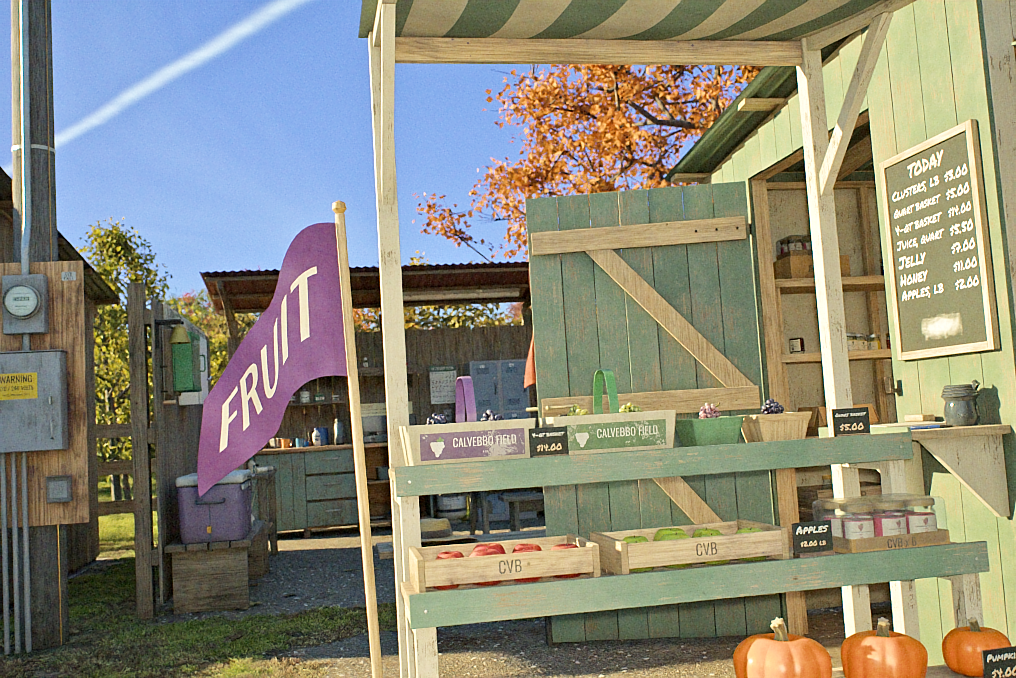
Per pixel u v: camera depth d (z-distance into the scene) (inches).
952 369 116.55
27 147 199.16
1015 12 109.93
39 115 202.53
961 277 113.20
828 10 85.97
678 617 180.10
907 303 124.07
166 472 230.19
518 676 150.81
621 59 99.02
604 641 170.46
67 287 198.22
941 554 79.19
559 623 167.49
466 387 86.91
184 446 260.24
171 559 231.35
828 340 99.99
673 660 154.69
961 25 111.91
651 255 170.47
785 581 76.67
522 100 605.25
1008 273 106.77
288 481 363.80
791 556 81.91
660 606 165.85
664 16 80.89
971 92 110.77
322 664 165.80
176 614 221.15
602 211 172.02
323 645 180.62
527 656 163.11
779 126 157.76
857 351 172.20
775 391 167.92
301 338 86.68
